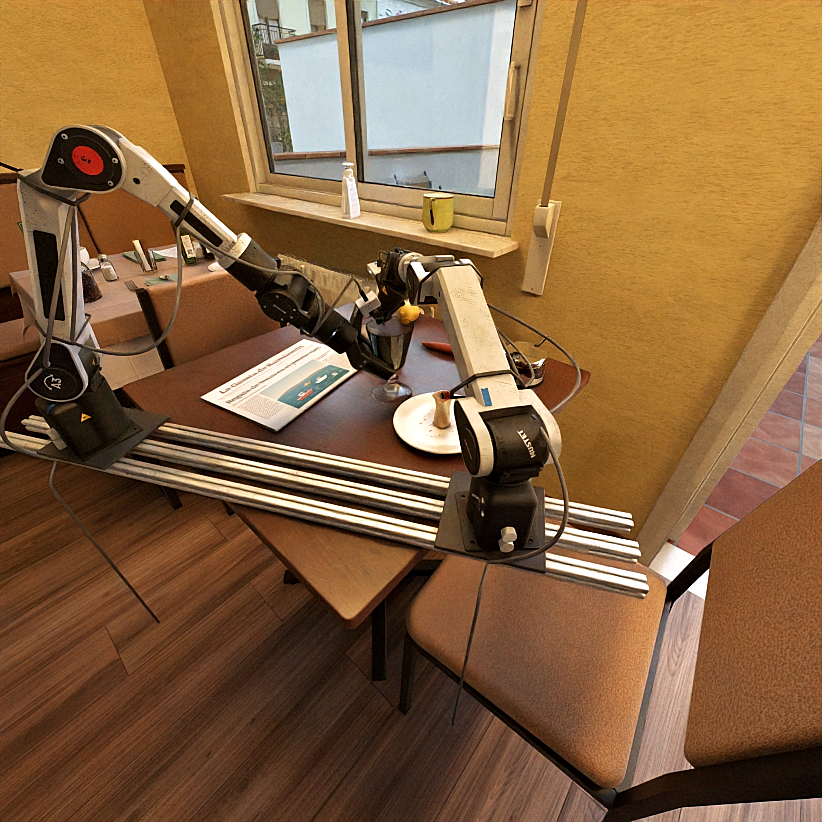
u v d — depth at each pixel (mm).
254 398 735
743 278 800
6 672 1021
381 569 460
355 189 1321
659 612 711
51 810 817
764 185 723
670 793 435
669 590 765
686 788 414
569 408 1208
